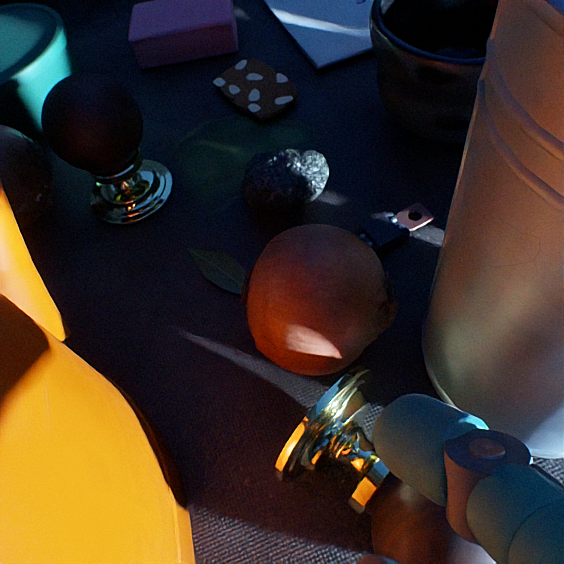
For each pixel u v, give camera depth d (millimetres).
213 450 251
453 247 176
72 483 134
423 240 303
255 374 270
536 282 134
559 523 76
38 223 359
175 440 256
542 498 81
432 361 238
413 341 268
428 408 111
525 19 102
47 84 392
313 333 213
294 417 254
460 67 267
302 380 264
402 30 342
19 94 380
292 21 451
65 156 295
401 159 343
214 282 304
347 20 438
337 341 215
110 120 286
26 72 370
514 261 137
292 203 305
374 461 197
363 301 217
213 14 425
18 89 377
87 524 136
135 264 325
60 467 131
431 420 107
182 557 203
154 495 192
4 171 306
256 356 276
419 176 332
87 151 289
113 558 146
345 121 373
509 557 80
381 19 295
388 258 300
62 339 245
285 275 217
